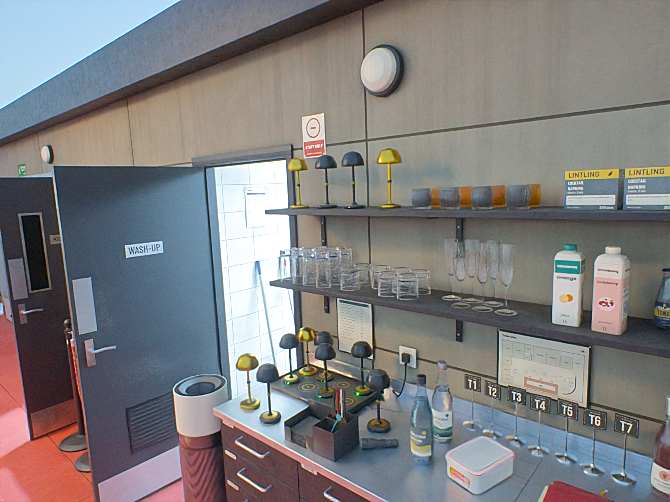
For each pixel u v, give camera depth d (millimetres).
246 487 1856
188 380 2116
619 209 1203
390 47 1763
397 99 1810
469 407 1761
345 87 1979
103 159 3825
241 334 3385
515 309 1480
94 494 2502
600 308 1224
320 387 2029
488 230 1628
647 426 1373
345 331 2169
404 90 1783
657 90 1248
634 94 1284
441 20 1641
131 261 2540
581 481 1361
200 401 1950
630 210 1153
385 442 1570
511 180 1549
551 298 1512
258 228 3440
